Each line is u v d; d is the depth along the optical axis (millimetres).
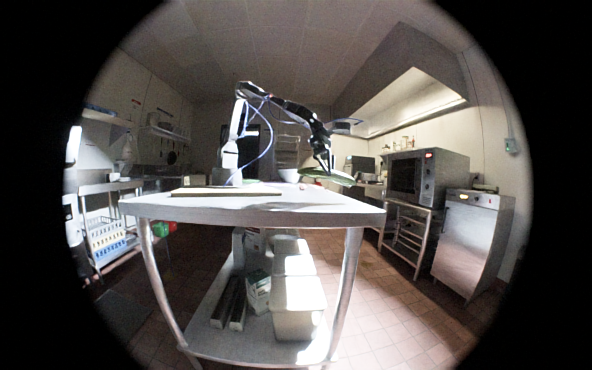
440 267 1131
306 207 413
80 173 803
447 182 1241
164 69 1796
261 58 2036
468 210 915
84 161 868
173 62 1701
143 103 1800
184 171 3457
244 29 1377
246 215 359
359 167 3479
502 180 879
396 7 811
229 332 588
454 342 495
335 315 465
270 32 1480
